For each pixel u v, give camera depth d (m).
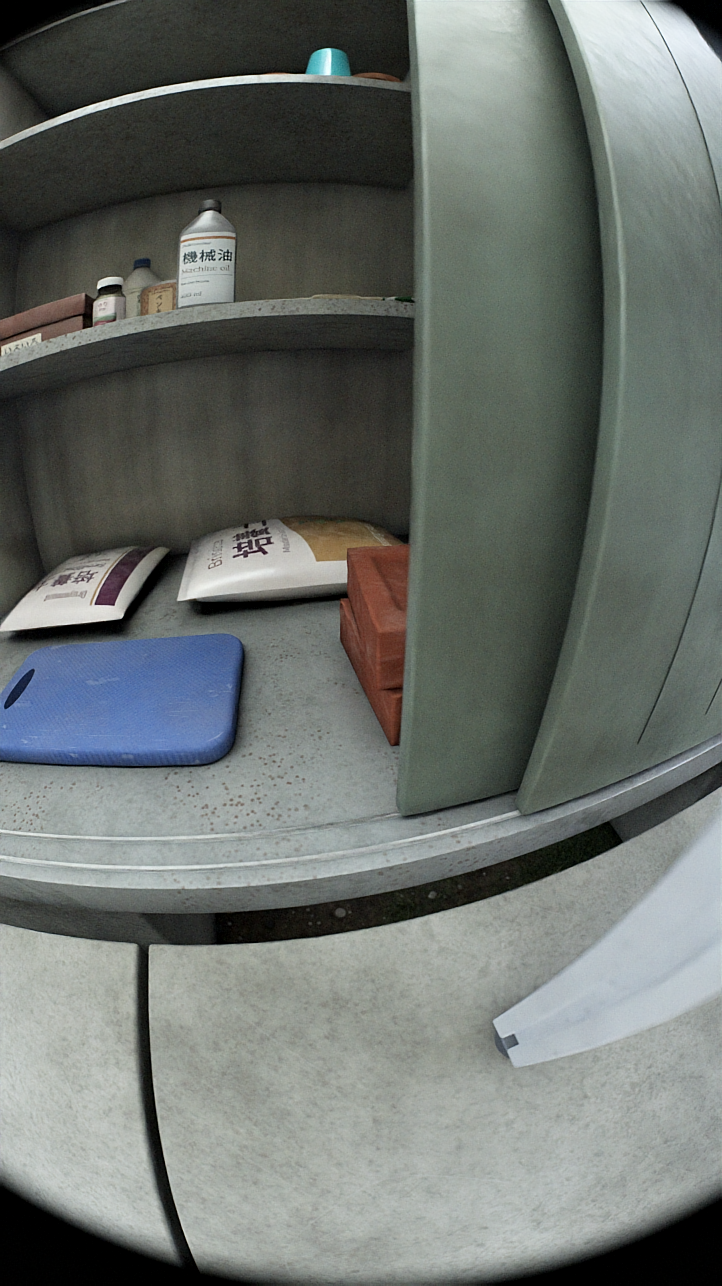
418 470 0.212
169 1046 0.174
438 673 0.268
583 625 0.241
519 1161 0.091
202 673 0.475
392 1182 0.087
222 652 0.515
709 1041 0.132
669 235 0.133
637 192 0.119
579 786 0.328
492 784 0.339
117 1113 0.104
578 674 0.258
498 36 0.066
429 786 0.319
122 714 0.402
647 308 0.155
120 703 0.418
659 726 0.321
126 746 0.363
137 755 0.364
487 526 0.229
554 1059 0.168
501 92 0.100
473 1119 0.133
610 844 0.676
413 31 0.068
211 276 0.435
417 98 0.105
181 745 0.372
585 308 0.179
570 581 0.260
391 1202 0.069
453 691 0.278
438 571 0.235
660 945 0.092
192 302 0.445
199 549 0.745
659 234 0.133
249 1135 0.117
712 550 0.240
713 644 0.293
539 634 0.273
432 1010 0.222
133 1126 0.098
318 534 0.727
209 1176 0.075
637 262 0.142
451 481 0.213
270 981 0.241
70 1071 0.122
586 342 0.189
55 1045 0.137
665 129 0.089
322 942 0.277
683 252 0.139
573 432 0.213
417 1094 0.158
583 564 0.235
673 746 0.353
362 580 0.456
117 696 0.428
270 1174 0.087
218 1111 0.132
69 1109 0.088
